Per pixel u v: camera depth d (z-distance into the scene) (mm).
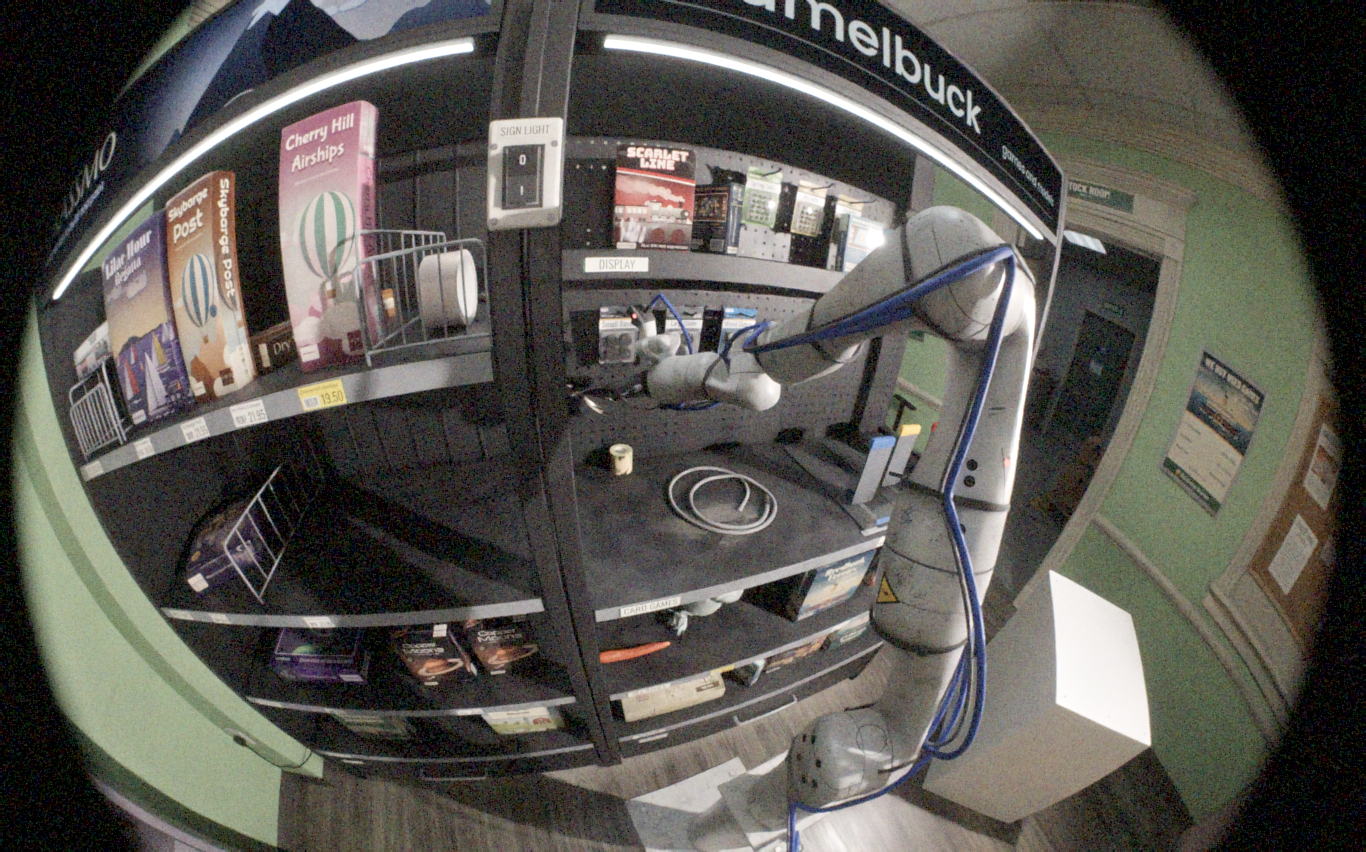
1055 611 748
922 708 233
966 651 233
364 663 579
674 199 525
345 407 600
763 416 971
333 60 98
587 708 707
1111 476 1025
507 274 275
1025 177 358
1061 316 3439
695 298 751
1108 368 2894
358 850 497
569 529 436
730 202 545
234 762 343
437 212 497
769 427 997
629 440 882
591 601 552
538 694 660
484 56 193
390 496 631
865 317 206
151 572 211
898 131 314
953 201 1617
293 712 564
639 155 473
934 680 219
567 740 844
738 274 592
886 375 1042
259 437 527
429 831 676
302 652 516
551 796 905
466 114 408
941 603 203
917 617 213
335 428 611
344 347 288
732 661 798
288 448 576
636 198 512
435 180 463
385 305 488
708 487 827
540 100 202
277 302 429
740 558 651
